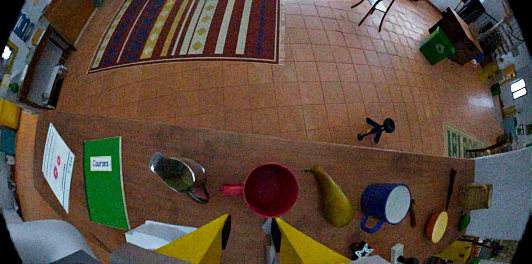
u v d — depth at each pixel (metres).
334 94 1.469
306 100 1.437
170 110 1.338
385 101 1.513
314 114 1.423
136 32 1.439
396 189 0.310
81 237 0.100
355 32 1.635
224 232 0.089
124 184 0.319
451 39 1.462
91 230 0.279
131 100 1.321
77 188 0.294
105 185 0.304
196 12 1.518
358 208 0.353
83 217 0.281
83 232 0.271
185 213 0.325
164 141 0.345
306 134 1.392
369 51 1.602
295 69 1.479
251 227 0.332
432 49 1.533
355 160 0.370
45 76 0.950
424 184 0.377
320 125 1.412
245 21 1.528
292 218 0.341
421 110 1.557
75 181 0.296
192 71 1.406
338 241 0.337
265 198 0.340
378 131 1.273
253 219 0.335
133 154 0.333
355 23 1.662
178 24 1.480
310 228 0.339
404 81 1.592
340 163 0.366
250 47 1.478
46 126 0.299
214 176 0.343
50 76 1.069
